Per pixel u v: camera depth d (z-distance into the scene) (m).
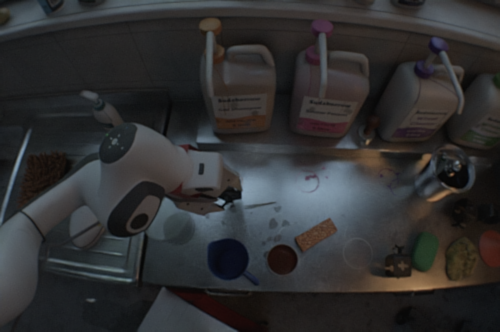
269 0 0.613
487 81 0.660
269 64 0.678
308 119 0.776
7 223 0.359
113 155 0.380
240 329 1.293
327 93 0.668
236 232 0.798
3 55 0.734
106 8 0.624
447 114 0.702
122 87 0.920
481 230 0.783
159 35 0.718
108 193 0.399
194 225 0.806
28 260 0.345
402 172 0.865
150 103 0.975
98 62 0.805
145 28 0.694
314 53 0.636
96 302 1.529
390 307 1.511
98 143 0.920
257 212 0.820
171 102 0.997
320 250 0.775
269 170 0.871
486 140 0.782
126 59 0.799
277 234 0.795
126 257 0.775
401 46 0.701
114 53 0.774
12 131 0.991
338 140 0.853
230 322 1.306
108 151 0.386
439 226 0.794
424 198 0.818
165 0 0.623
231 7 0.607
